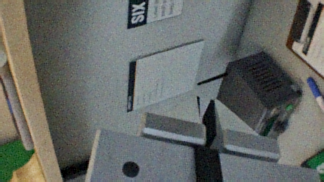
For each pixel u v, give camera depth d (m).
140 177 0.125
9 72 0.416
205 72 0.979
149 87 0.892
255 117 0.774
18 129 0.437
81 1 0.612
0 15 0.260
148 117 0.151
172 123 0.152
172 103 1.009
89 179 0.119
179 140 0.148
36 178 0.609
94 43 0.701
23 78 0.319
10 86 0.401
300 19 0.711
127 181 0.122
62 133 0.857
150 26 0.745
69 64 0.707
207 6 0.787
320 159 0.738
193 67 0.924
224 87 0.852
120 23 0.697
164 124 0.150
